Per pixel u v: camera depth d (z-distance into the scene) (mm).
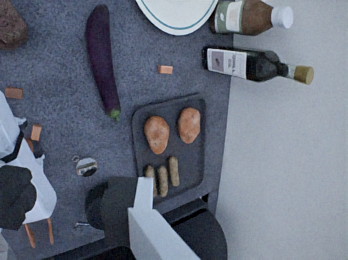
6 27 241
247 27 389
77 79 377
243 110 575
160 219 53
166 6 393
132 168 516
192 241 569
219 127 628
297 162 458
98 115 424
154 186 536
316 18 343
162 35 433
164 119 511
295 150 457
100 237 542
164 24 400
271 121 501
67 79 367
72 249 513
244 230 672
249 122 565
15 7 277
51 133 384
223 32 455
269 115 503
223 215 762
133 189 64
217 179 719
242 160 620
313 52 369
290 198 491
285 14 324
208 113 583
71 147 416
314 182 425
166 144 505
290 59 418
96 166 449
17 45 281
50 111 370
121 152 484
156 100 483
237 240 716
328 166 390
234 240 732
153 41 428
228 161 677
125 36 394
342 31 309
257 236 621
